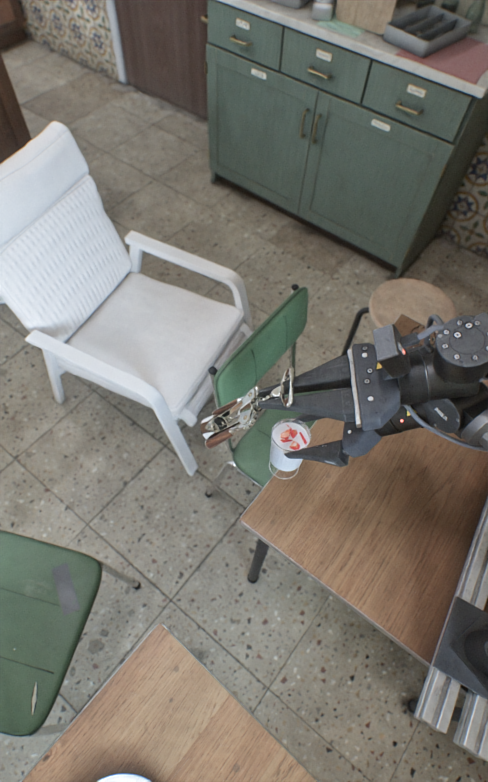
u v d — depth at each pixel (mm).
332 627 1505
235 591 1552
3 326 2096
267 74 1977
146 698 771
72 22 3111
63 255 1482
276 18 1784
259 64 1981
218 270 1622
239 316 1673
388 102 1746
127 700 769
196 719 758
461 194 2268
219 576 1575
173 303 1700
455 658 772
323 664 1450
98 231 1581
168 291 1742
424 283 1685
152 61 2929
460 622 801
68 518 1662
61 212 1449
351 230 2257
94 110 3021
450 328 476
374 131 1858
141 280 1784
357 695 1411
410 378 525
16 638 1067
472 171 2166
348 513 941
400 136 1803
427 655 815
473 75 1562
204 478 1753
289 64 1887
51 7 3138
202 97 2874
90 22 3012
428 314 1609
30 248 1386
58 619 1090
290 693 1409
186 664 797
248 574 1560
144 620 1500
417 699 1410
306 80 1887
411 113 1690
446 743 1356
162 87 3022
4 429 1834
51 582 1130
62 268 1490
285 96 1998
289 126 2084
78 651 1450
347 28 1717
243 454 1325
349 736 1358
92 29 3041
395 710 1394
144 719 756
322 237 2458
